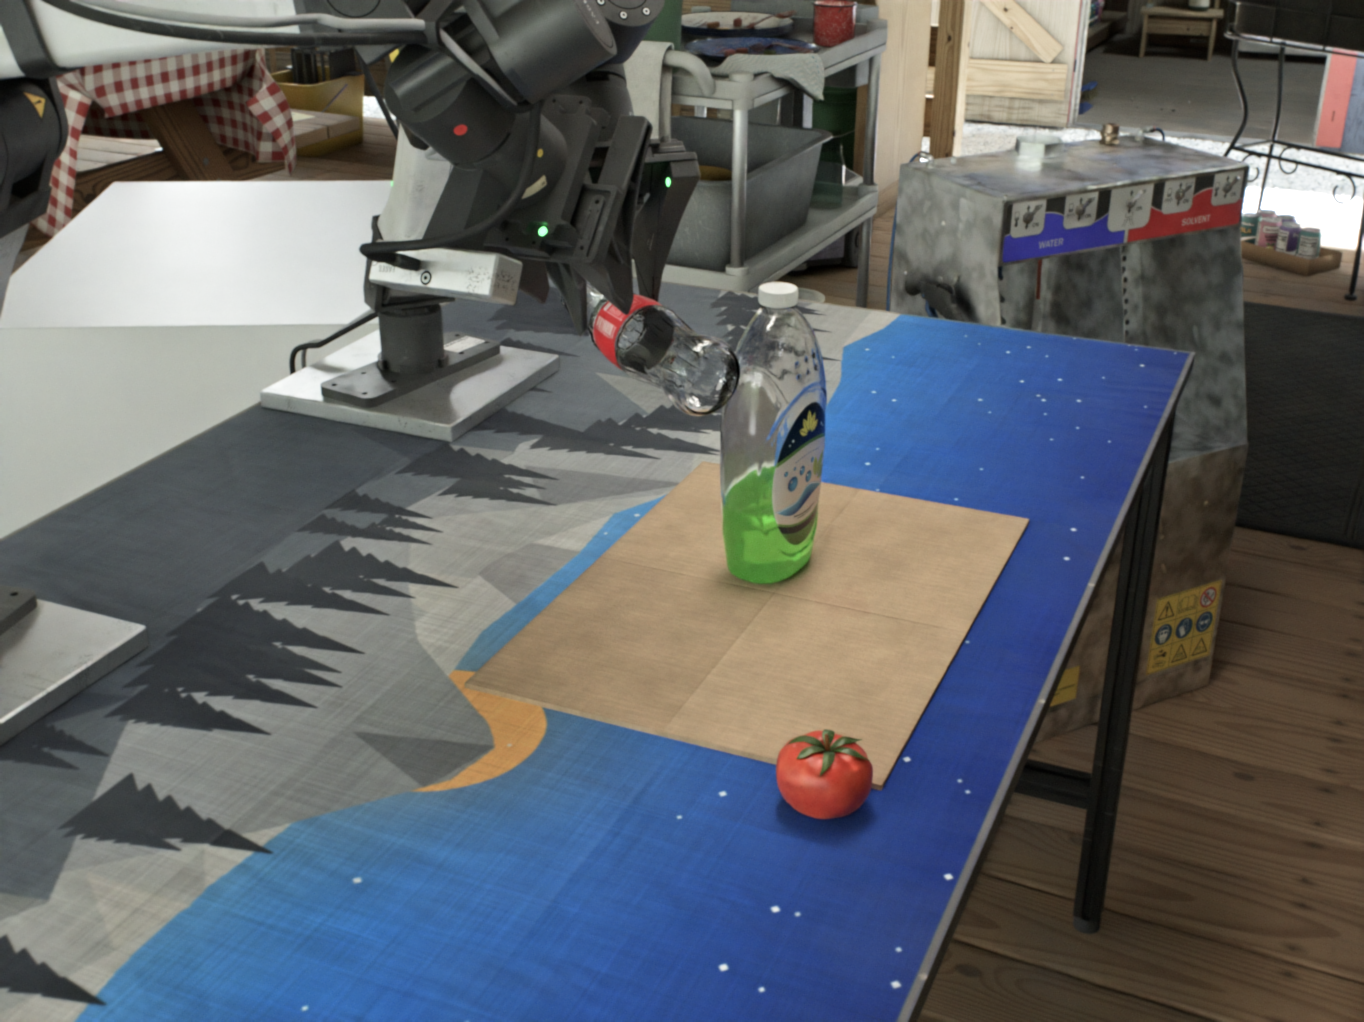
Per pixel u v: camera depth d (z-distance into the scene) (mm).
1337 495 3241
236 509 1346
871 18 3396
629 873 908
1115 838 2206
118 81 3641
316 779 990
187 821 950
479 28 846
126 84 3663
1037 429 1524
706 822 953
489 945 852
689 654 1124
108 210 2871
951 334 1777
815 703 1067
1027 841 2198
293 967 836
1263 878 2130
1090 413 1562
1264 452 3442
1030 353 1721
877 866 916
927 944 856
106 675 1101
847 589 1215
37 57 863
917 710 1060
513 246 948
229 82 3972
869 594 1208
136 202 2925
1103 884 1987
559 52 846
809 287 4527
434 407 1515
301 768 1001
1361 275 4670
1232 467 2396
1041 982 1944
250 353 2316
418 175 1406
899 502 1360
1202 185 2254
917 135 5438
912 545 1285
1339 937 2025
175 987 822
